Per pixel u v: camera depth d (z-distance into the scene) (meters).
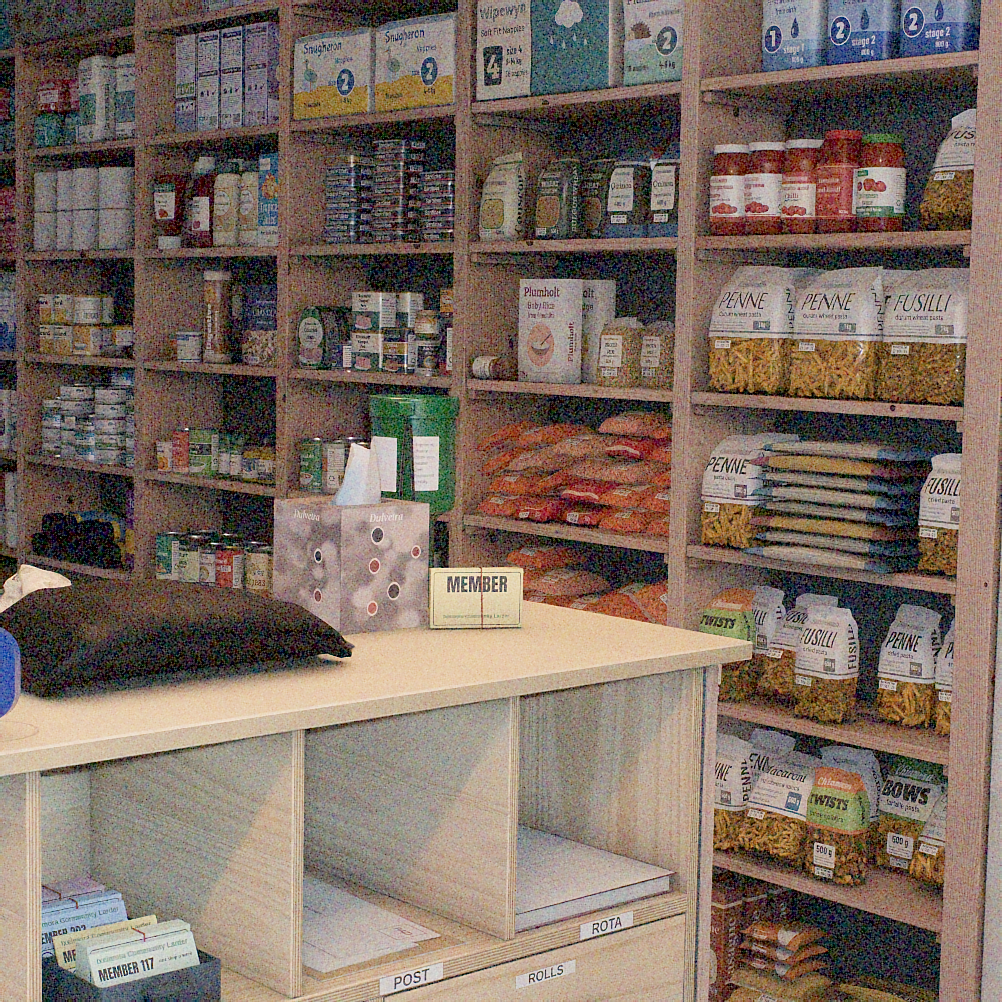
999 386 2.796
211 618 1.634
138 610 1.607
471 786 1.777
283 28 4.059
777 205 3.127
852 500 2.996
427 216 3.773
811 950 3.221
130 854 1.775
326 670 1.719
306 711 1.557
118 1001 1.500
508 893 1.749
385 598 1.939
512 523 3.602
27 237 4.954
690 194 3.225
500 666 1.755
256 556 4.268
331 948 1.712
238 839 1.640
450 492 2.104
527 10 3.500
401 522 1.944
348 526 1.899
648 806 1.942
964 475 2.848
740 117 3.277
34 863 1.424
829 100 3.284
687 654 1.855
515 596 1.965
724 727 3.383
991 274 2.796
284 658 1.774
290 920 1.588
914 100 3.155
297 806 1.581
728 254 3.259
